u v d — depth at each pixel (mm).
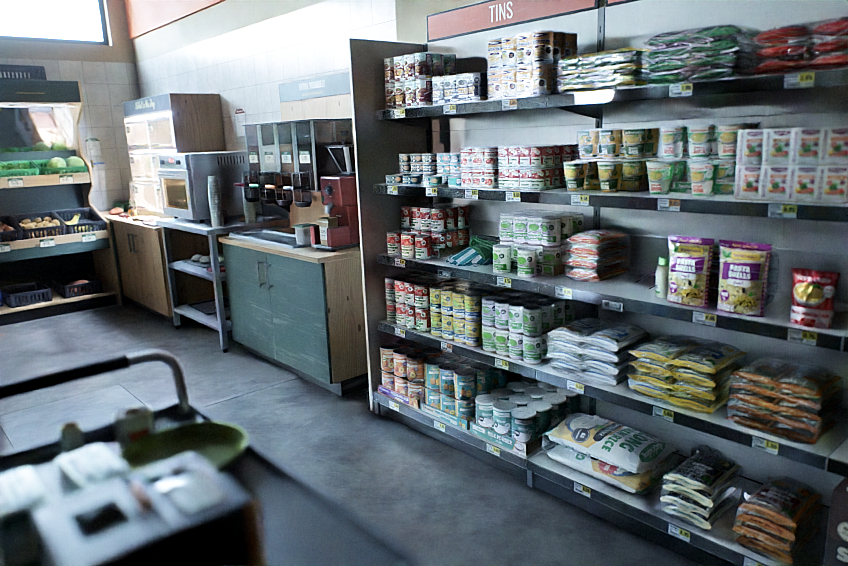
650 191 2073
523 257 2501
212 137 5079
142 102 5257
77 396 3752
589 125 2565
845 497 1709
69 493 927
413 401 3056
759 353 2226
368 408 3324
